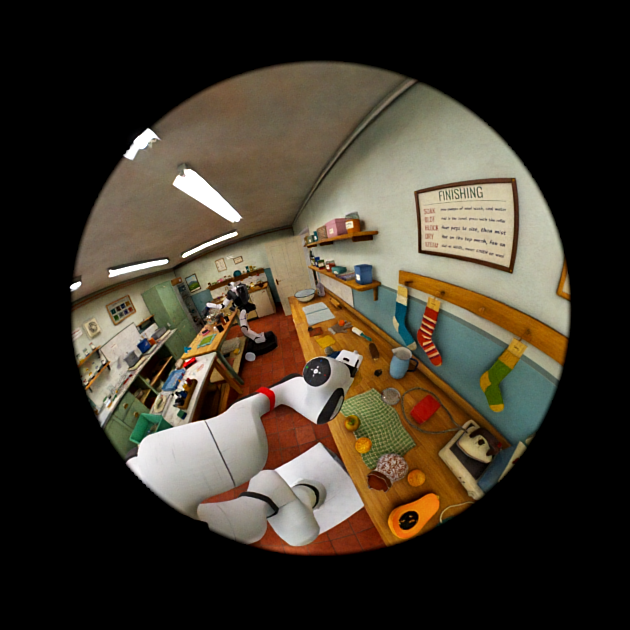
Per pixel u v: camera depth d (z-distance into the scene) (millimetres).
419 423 412
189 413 615
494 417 192
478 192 168
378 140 363
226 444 92
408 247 583
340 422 541
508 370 168
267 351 2379
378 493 201
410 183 392
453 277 403
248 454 98
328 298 1987
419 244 501
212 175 559
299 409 280
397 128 239
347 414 572
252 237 3433
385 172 470
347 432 487
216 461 67
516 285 160
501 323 223
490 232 196
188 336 2571
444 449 236
